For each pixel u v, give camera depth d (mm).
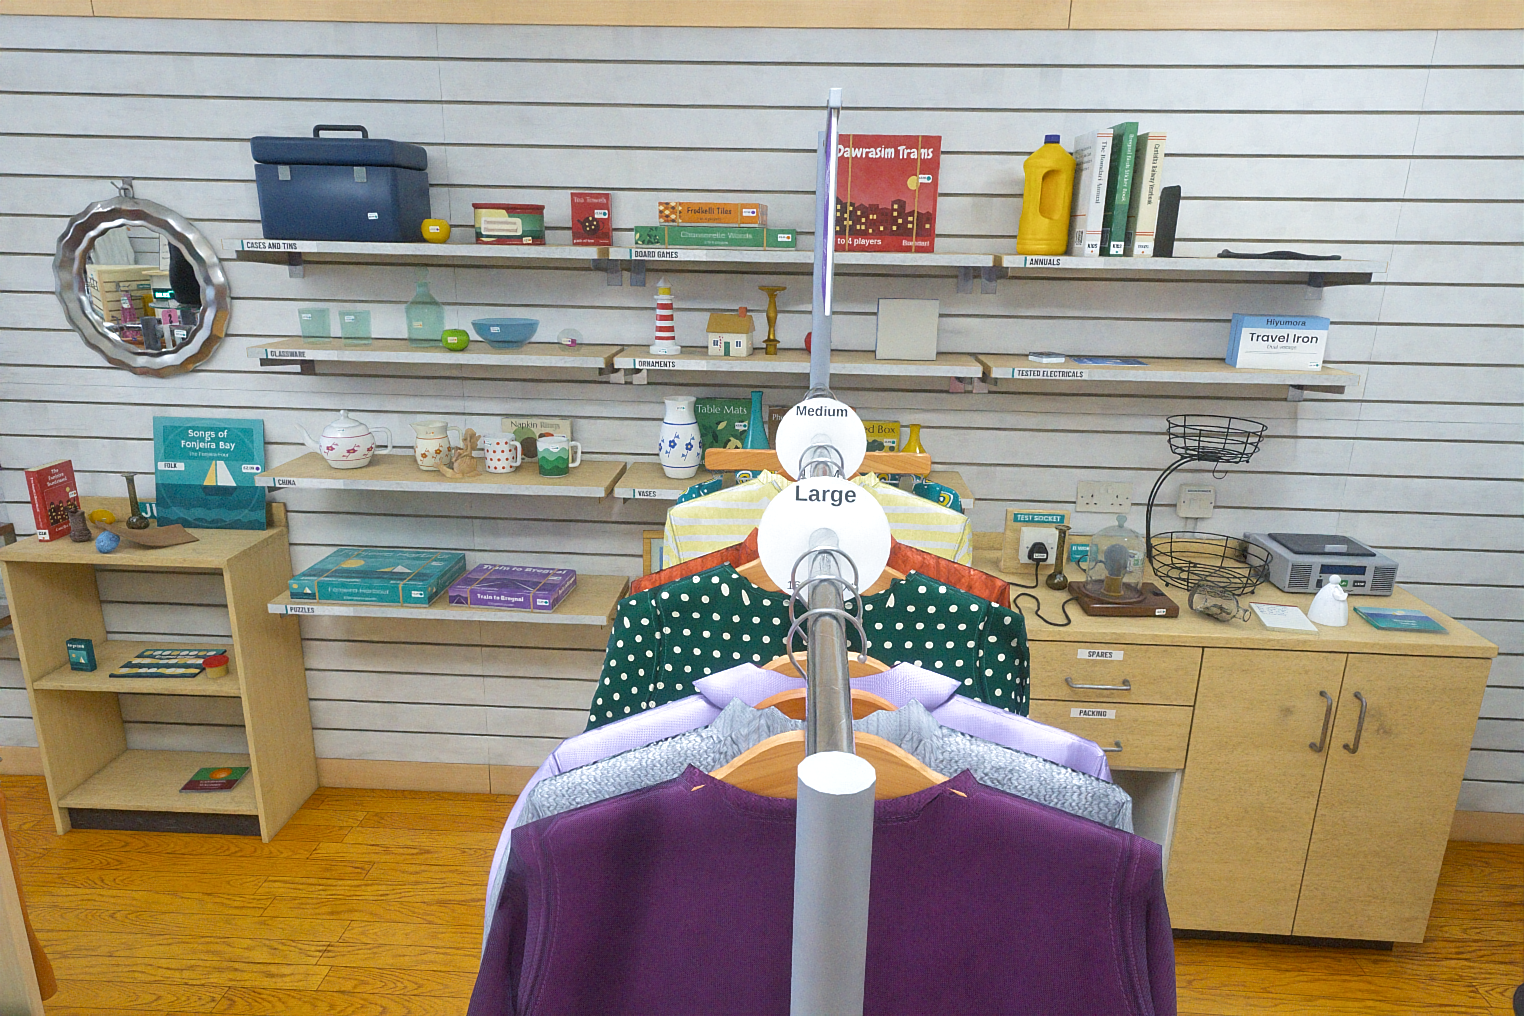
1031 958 649
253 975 2240
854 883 382
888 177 2293
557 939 673
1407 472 2542
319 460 2587
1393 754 2165
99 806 2707
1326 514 2584
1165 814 2286
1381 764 2173
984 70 2323
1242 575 2448
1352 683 2122
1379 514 2577
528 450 2604
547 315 2543
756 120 2381
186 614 2846
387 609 2476
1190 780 2210
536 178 2447
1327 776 2188
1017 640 1033
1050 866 633
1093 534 2622
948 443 2583
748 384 2579
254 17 2365
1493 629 2650
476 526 2721
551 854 658
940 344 2511
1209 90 2310
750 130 2388
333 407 2645
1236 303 2444
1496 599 2626
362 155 2208
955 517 1378
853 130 2375
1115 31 2285
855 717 682
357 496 2714
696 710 755
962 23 2286
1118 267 2184
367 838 2738
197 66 2415
